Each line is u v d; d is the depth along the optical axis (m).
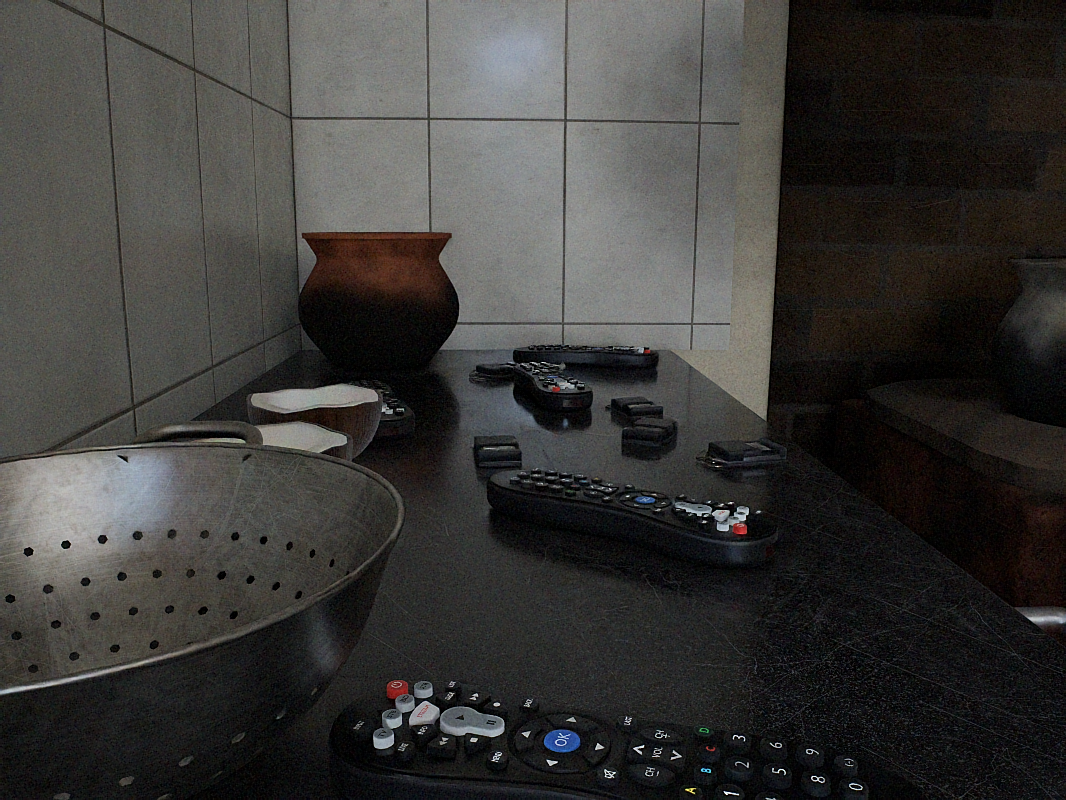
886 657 0.377
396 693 0.304
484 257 1.274
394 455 0.705
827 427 1.356
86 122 0.608
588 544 0.512
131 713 0.199
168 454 0.386
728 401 0.931
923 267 1.310
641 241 1.281
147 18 0.712
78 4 0.591
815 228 1.290
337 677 0.358
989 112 1.266
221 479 0.385
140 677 0.196
